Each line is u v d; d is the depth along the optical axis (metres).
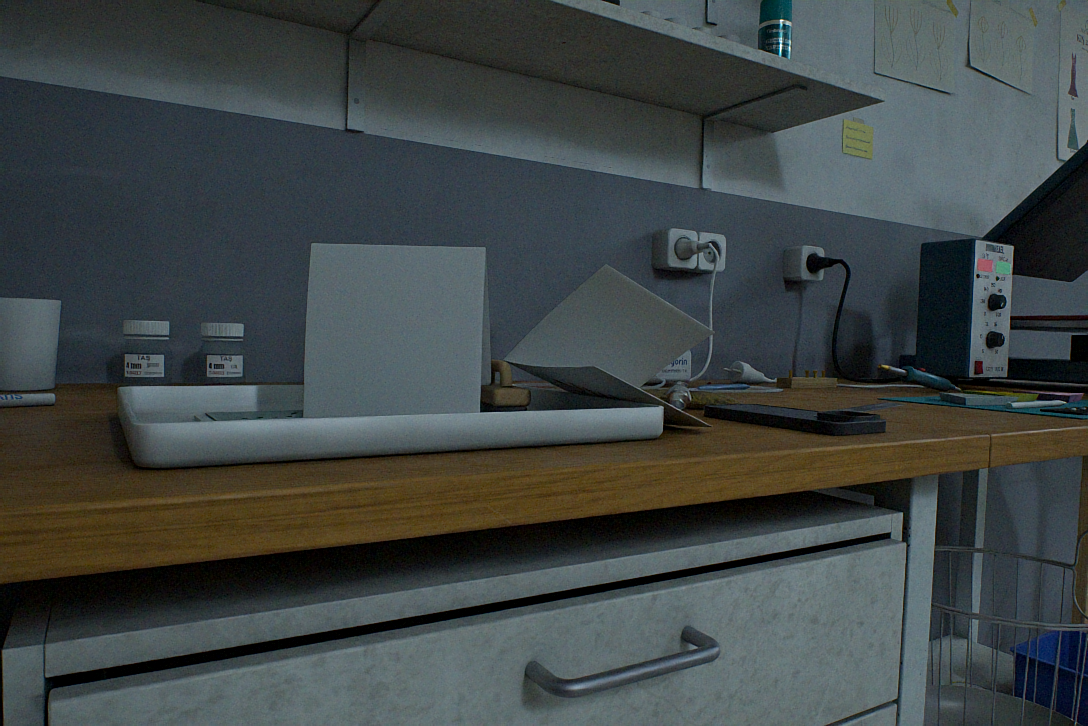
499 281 1.166
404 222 1.083
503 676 0.430
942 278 1.295
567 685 0.413
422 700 0.405
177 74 0.923
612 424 0.509
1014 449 0.650
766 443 0.532
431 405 0.532
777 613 0.545
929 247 1.316
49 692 0.357
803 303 1.520
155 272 0.923
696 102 1.276
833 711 0.585
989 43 1.815
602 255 1.262
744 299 1.435
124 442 0.451
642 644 0.482
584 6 0.928
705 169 1.357
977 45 1.787
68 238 0.874
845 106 1.269
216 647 0.366
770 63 1.095
